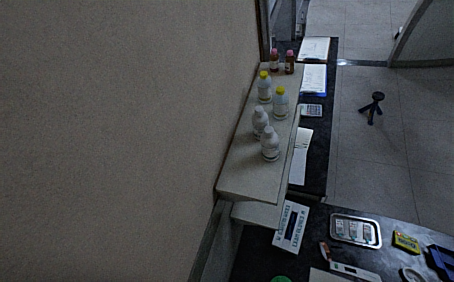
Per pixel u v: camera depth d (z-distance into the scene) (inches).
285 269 44.13
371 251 43.25
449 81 103.64
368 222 45.88
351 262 42.79
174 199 21.95
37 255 11.12
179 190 22.60
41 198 10.73
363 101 105.78
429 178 81.09
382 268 41.67
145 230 18.41
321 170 50.84
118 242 15.75
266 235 48.43
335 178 87.15
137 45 14.98
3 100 9.11
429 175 81.66
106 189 14.20
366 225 45.49
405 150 88.29
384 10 144.01
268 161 31.53
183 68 20.34
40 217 10.85
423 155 86.03
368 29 136.18
